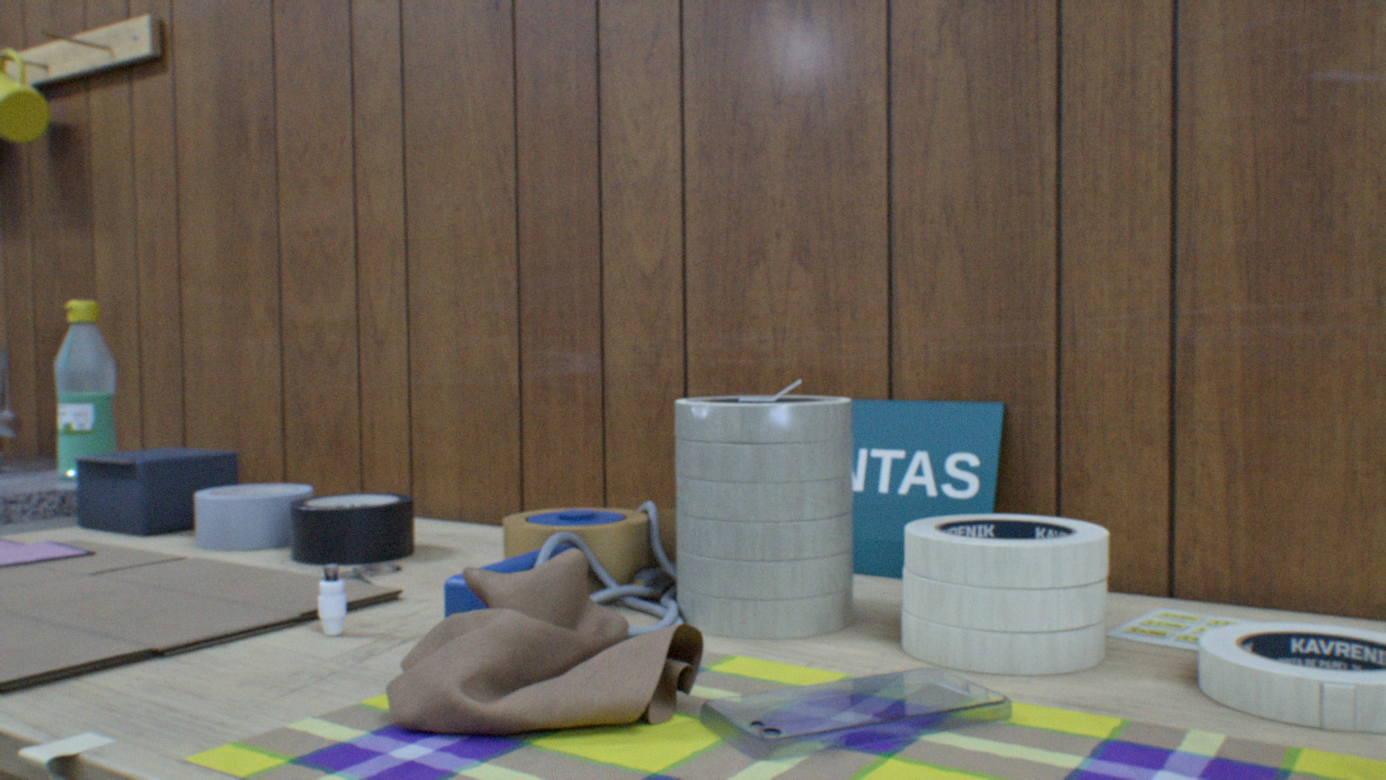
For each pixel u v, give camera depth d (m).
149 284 1.548
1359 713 0.551
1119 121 0.850
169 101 1.505
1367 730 0.550
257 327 1.423
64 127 1.648
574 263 1.141
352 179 1.316
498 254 1.196
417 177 1.257
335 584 0.756
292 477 1.398
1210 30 0.813
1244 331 0.809
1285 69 0.788
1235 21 0.804
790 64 0.998
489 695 0.568
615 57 1.102
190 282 1.496
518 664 0.577
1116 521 0.863
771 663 0.679
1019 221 0.894
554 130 1.148
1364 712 0.550
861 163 0.965
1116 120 0.851
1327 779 0.492
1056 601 0.650
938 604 0.671
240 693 0.636
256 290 1.421
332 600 0.755
